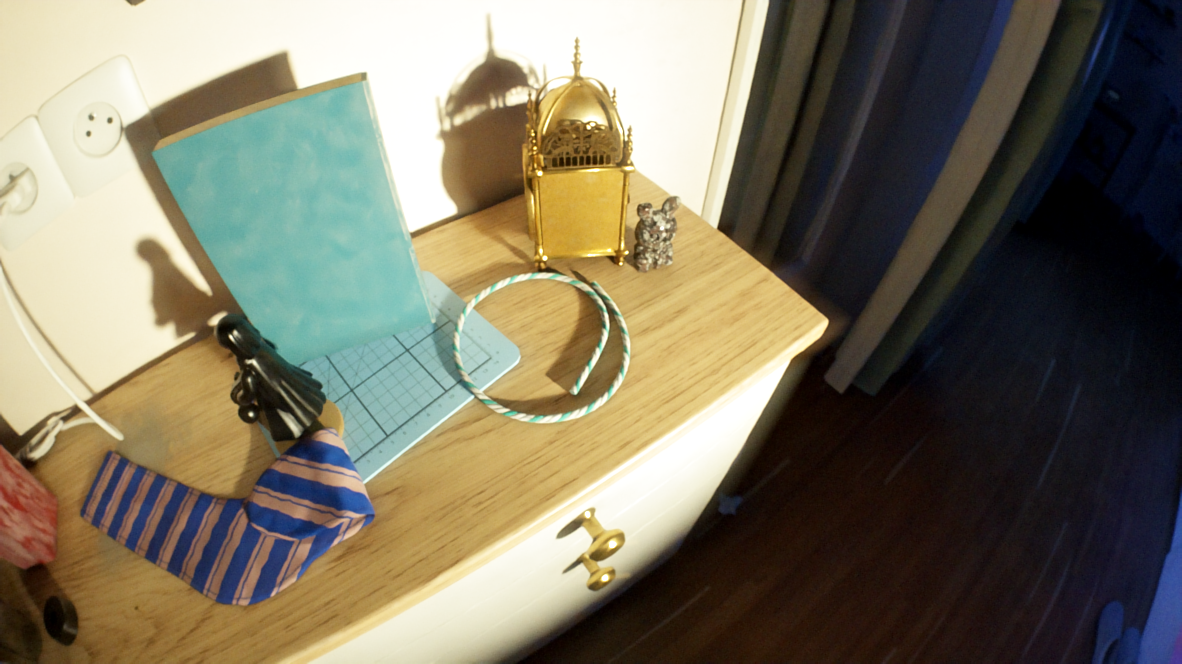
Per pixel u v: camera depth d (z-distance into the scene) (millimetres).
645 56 463
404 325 354
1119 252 1922
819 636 895
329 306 312
